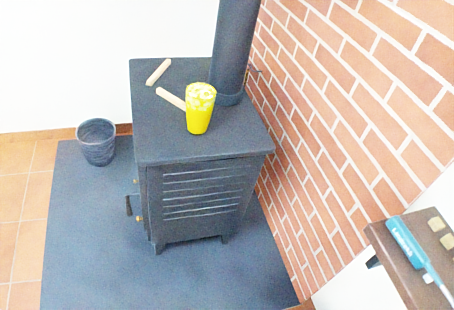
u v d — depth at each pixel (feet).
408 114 2.248
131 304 3.951
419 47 2.063
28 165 5.381
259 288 4.362
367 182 2.789
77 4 4.223
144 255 4.499
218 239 4.871
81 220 4.750
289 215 4.422
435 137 2.023
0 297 3.693
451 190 1.995
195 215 3.730
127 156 5.870
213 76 3.242
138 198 5.221
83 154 5.748
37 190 5.031
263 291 4.335
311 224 3.843
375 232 1.861
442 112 1.946
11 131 5.542
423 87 2.080
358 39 2.697
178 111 3.244
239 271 4.521
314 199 3.736
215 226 4.092
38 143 5.804
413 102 2.187
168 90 3.497
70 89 5.262
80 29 4.521
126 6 4.459
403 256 1.751
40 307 3.699
